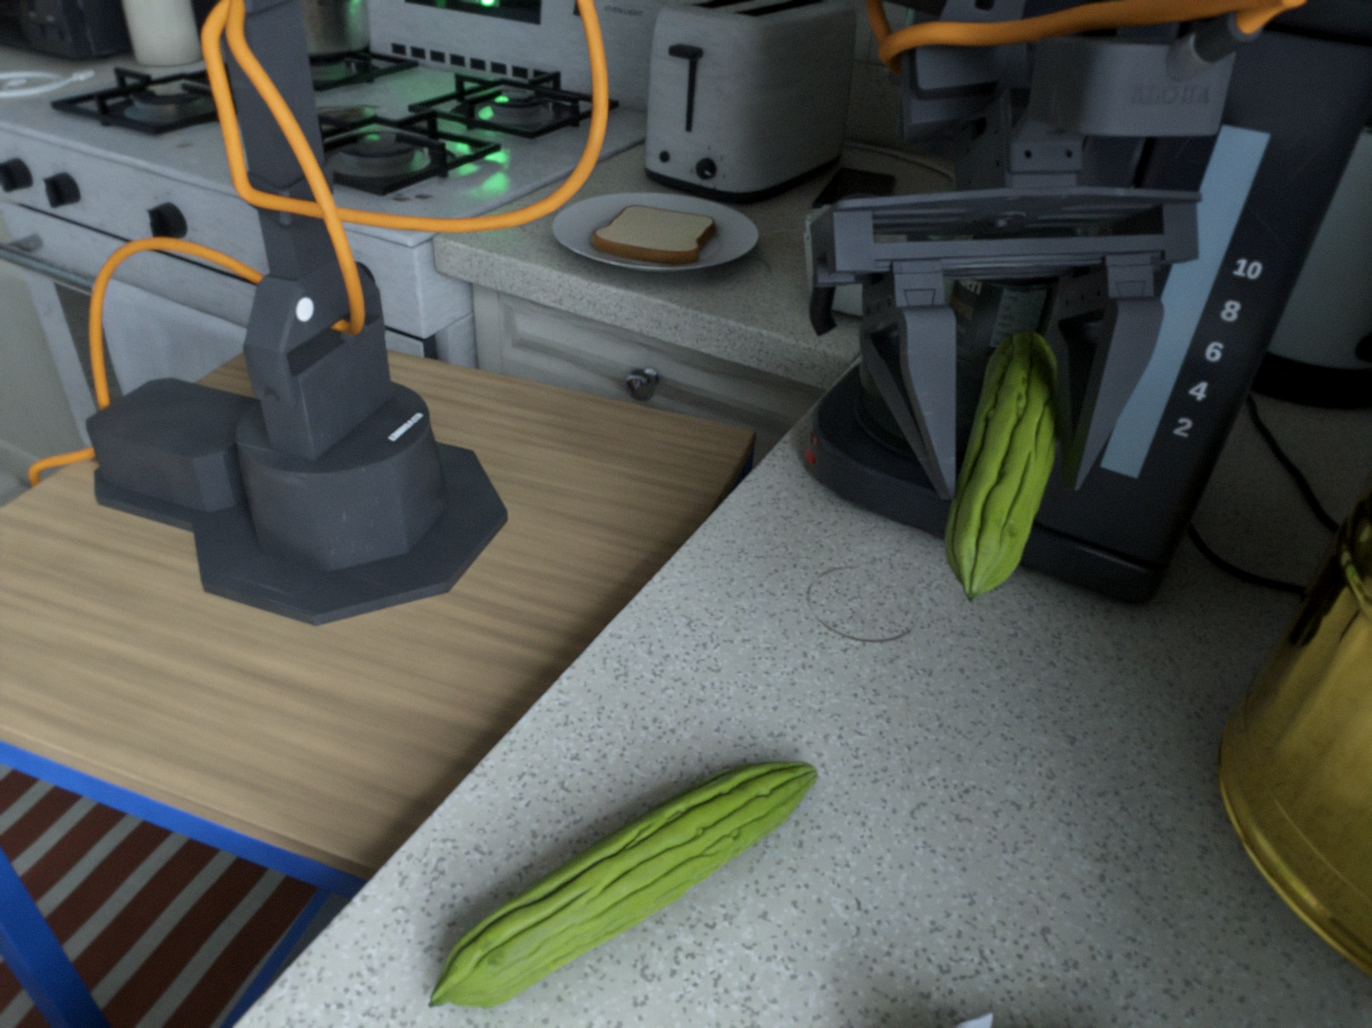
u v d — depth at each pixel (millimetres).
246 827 500
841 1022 380
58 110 1281
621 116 1380
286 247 557
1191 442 515
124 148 1165
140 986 1265
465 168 1163
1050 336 425
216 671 575
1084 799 472
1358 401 803
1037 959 405
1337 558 414
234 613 615
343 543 631
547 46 1436
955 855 444
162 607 616
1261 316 468
